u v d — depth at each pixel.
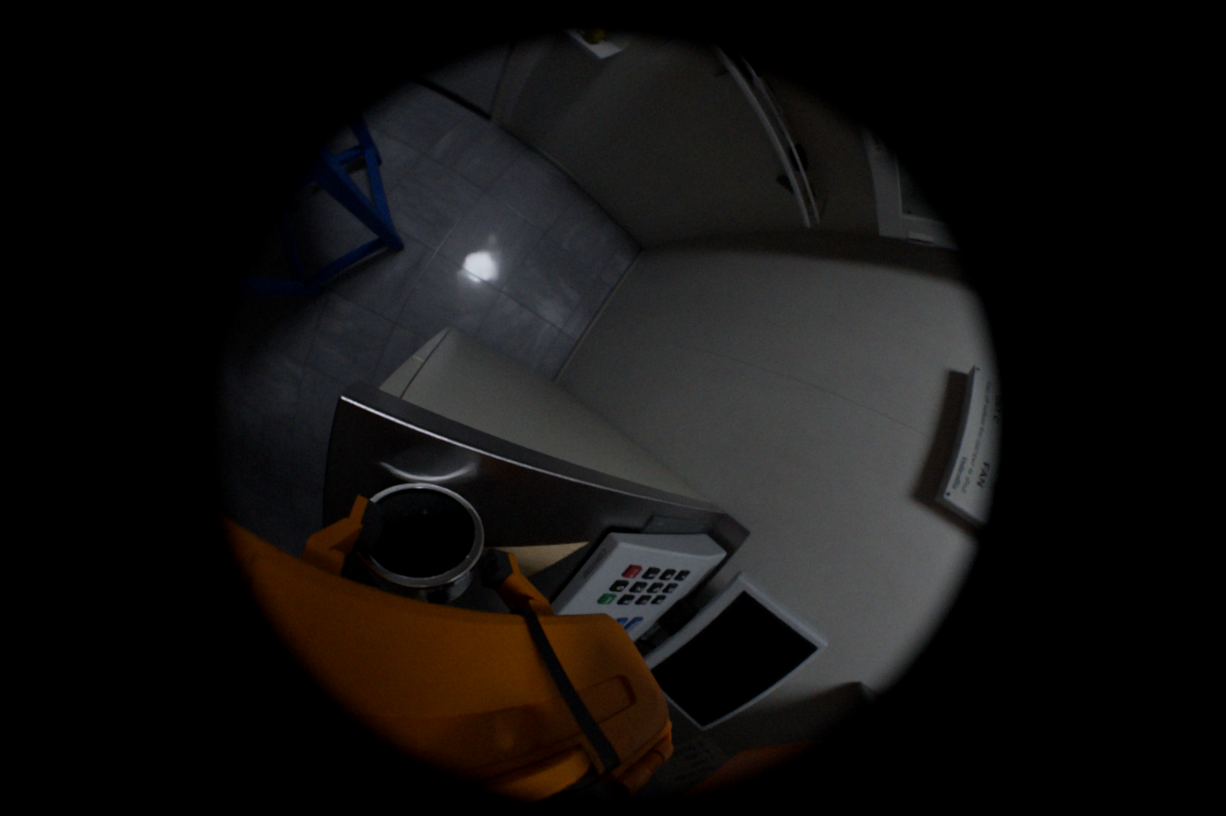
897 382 0.250
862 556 0.221
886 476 0.234
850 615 0.191
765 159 0.330
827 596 0.233
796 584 0.277
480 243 0.725
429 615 0.052
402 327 0.708
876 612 0.164
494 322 0.886
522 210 0.736
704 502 0.379
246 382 0.360
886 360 0.272
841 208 0.310
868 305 0.310
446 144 0.461
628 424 0.690
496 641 0.060
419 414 0.121
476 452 0.133
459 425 0.143
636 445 0.610
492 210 0.685
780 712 0.167
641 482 0.296
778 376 0.433
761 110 0.172
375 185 0.359
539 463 0.167
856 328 0.326
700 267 0.717
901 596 0.146
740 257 0.605
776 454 0.390
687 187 0.566
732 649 0.226
